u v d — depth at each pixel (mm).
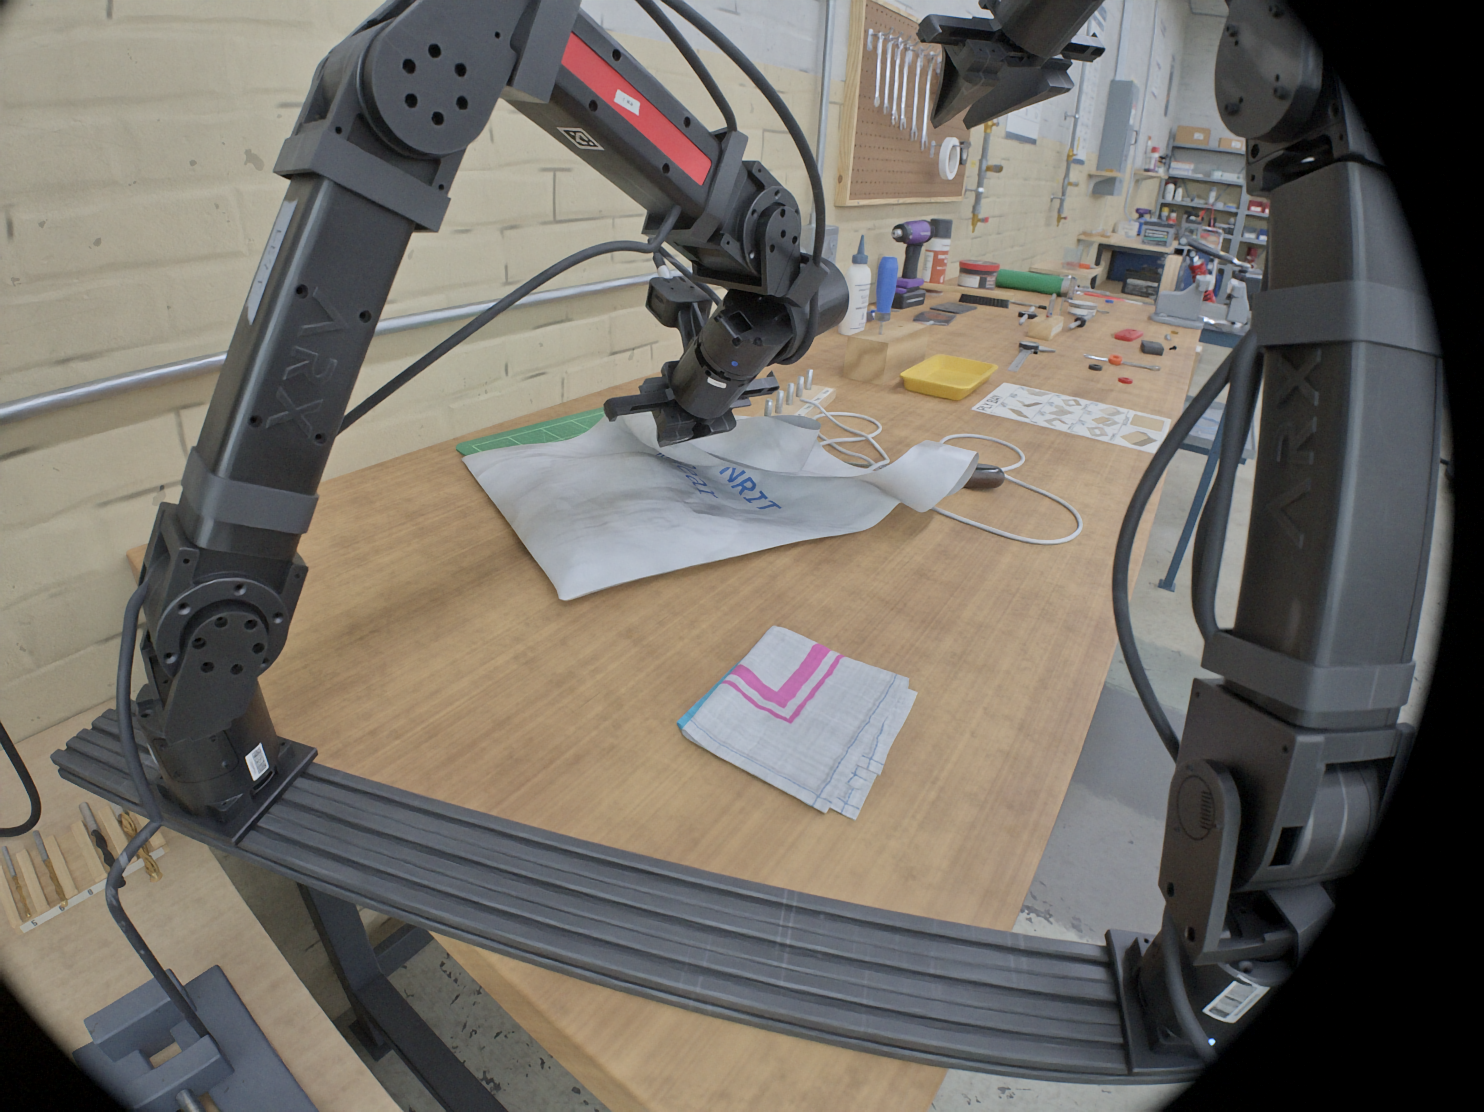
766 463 656
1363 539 187
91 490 596
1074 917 1185
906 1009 265
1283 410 215
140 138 545
